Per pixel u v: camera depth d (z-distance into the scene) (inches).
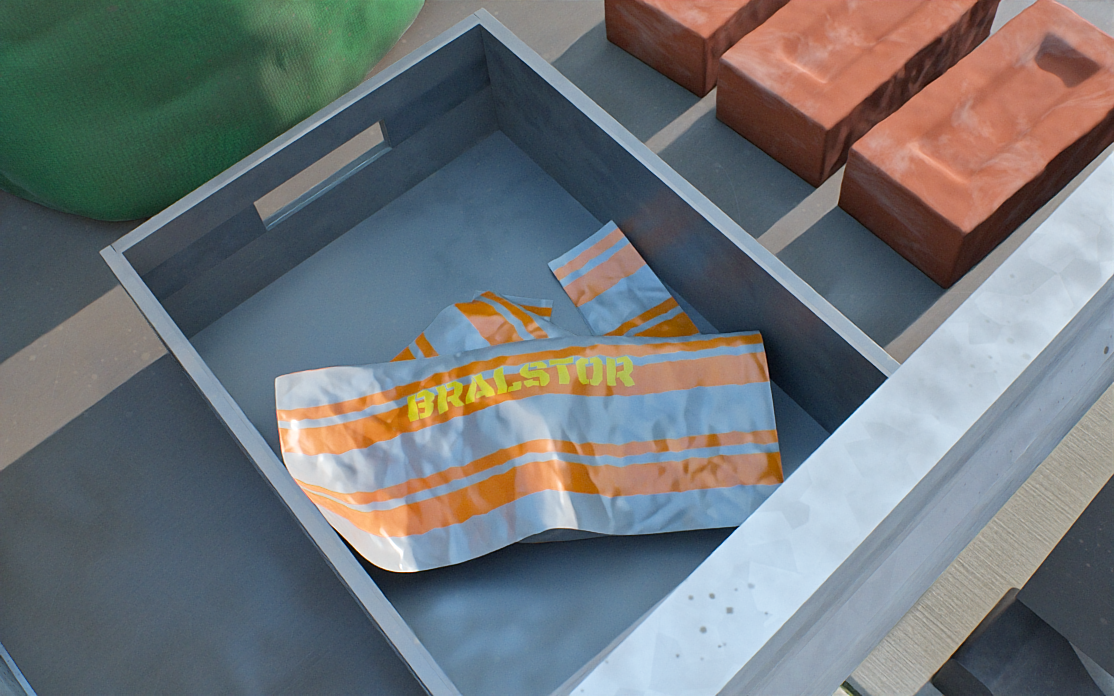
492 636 27.17
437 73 31.60
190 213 28.96
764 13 35.58
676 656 13.70
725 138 34.85
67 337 32.86
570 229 32.95
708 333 30.92
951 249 30.29
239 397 30.92
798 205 33.42
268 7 31.15
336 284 32.55
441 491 27.65
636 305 31.42
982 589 48.14
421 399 28.49
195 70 30.87
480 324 30.03
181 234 29.22
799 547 14.27
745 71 32.80
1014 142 31.03
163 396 31.65
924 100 31.82
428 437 28.05
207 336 31.98
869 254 32.40
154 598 28.71
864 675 46.71
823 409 28.65
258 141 33.87
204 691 27.44
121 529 29.72
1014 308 15.77
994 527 49.47
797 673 22.78
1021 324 15.64
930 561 25.25
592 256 32.05
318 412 28.89
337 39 34.10
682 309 31.35
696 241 28.74
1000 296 15.88
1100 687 45.77
